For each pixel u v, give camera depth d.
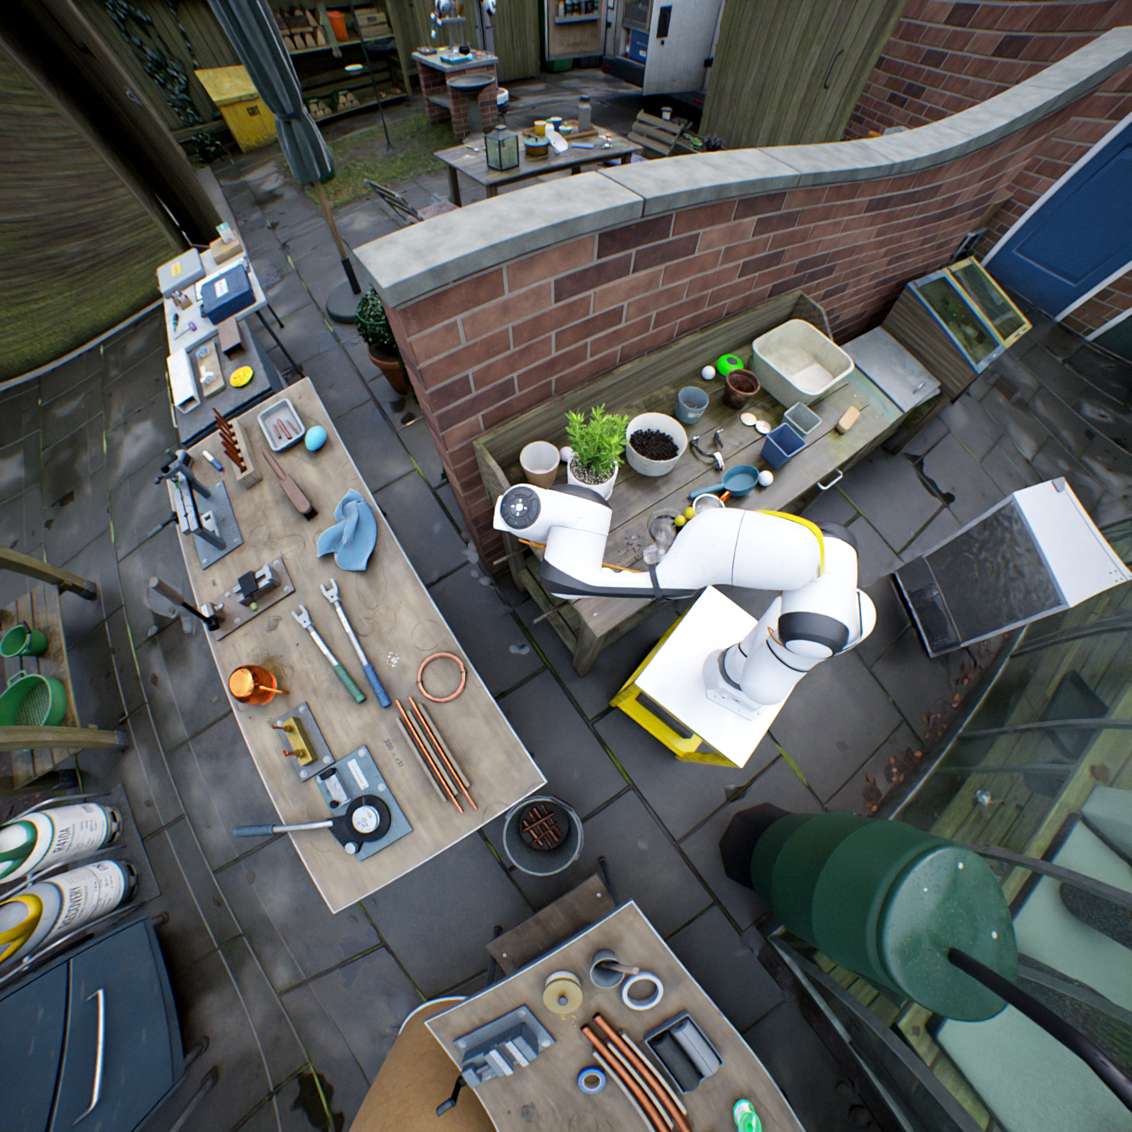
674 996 0.857
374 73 4.544
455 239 0.721
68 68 2.247
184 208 2.858
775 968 1.475
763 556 0.583
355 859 0.917
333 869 0.906
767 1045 1.344
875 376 1.830
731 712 1.214
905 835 0.862
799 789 1.757
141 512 2.200
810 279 1.464
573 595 0.734
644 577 0.677
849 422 1.338
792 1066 1.310
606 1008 0.848
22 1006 1.043
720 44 2.978
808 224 1.167
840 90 2.492
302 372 2.557
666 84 3.357
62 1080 1.046
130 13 3.504
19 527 2.165
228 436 1.223
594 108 4.395
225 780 1.717
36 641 1.573
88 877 1.316
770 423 1.371
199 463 1.300
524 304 0.907
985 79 2.885
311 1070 1.288
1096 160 2.717
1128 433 2.640
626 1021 0.834
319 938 1.498
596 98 4.595
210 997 1.361
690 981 0.871
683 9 2.857
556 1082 0.771
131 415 2.489
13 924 1.152
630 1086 0.749
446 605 2.035
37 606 1.709
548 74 5.113
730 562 0.605
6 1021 1.022
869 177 1.039
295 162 1.741
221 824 1.644
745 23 2.754
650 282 1.058
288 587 1.141
